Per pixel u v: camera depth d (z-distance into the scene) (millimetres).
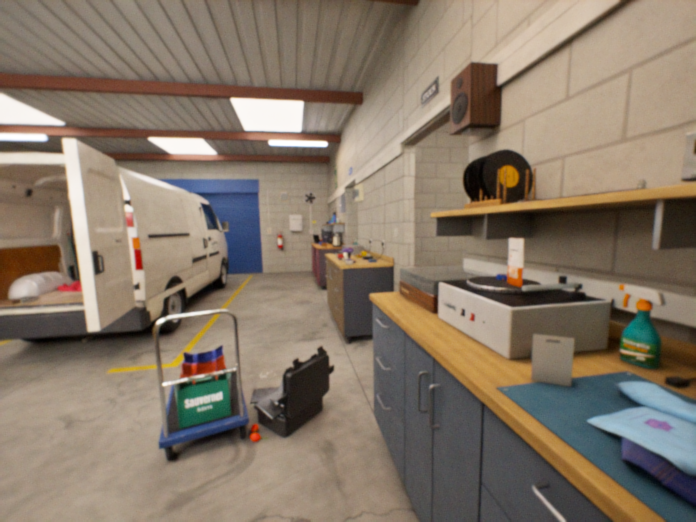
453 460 925
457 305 1158
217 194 8517
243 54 3376
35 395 2419
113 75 3744
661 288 905
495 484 727
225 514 1367
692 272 832
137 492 1494
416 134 2586
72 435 1928
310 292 6045
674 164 861
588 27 1083
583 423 599
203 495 1468
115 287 2511
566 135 1191
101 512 1392
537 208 1018
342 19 2866
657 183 903
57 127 5411
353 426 1950
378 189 3771
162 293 3489
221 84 4042
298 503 1413
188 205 4715
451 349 977
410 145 2895
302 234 8890
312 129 5975
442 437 990
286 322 4147
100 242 2308
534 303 911
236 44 3178
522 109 1408
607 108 1035
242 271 8831
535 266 1373
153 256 3286
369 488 1485
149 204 3374
